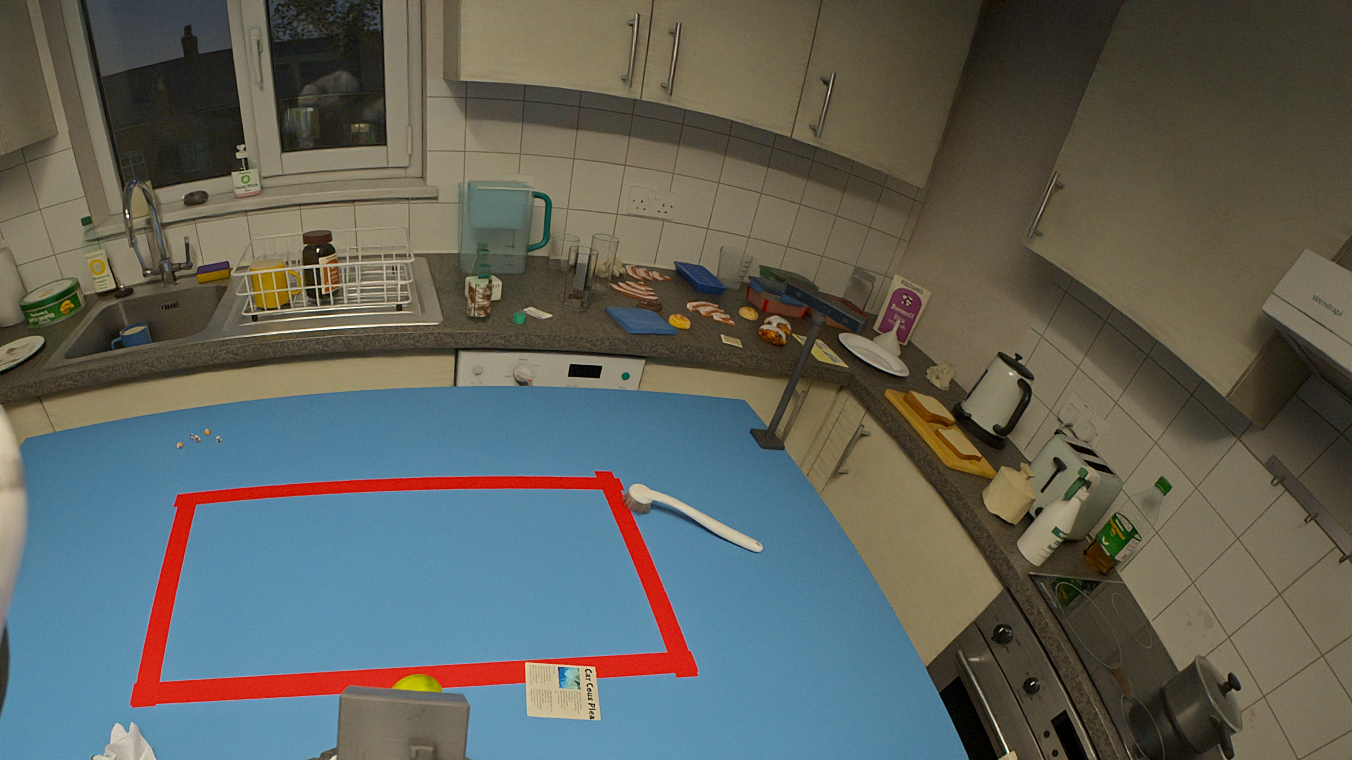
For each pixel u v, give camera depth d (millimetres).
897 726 653
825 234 1225
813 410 1237
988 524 787
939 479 887
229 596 803
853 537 1223
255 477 952
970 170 812
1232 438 370
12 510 76
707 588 794
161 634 769
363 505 900
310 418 1050
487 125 1100
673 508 893
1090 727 562
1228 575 434
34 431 1240
